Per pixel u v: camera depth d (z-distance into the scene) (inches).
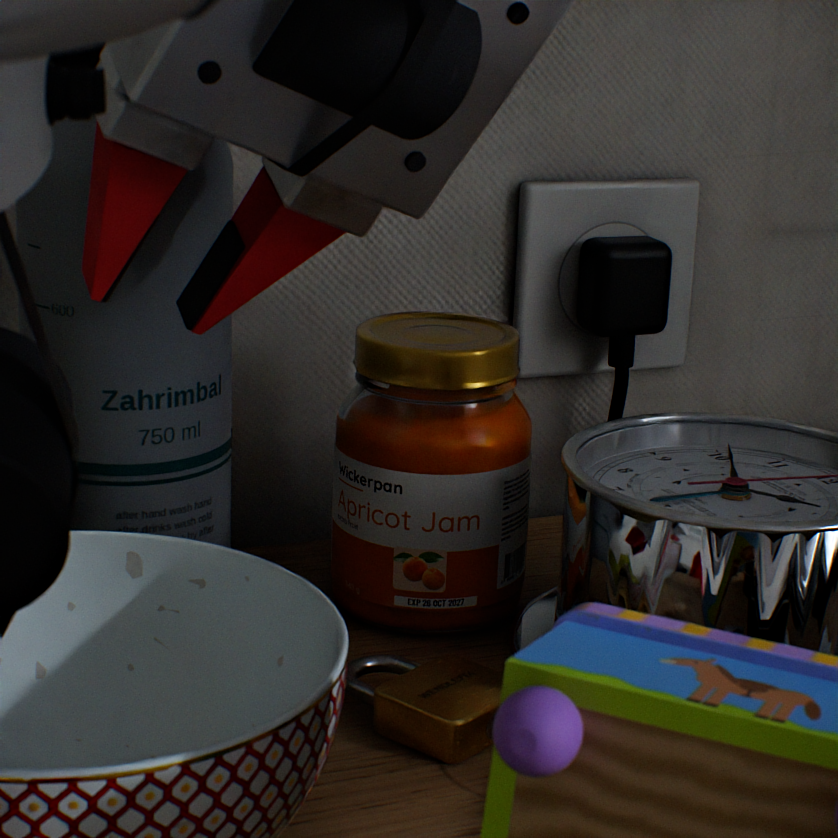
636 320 28.25
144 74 16.84
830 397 31.84
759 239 30.26
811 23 29.41
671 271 29.36
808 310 31.09
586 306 28.29
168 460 22.23
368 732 21.47
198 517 22.79
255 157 26.42
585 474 22.34
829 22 29.54
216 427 22.76
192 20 16.59
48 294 21.62
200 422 22.43
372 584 24.14
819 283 31.02
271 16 16.87
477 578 24.05
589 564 22.25
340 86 16.94
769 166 29.91
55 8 7.14
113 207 18.42
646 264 28.02
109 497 22.15
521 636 23.84
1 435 12.50
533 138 28.07
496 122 27.75
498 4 17.70
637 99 28.58
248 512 28.08
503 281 28.62
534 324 28.66
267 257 19.58
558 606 23.47
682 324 29.75
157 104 17.06
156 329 21.65
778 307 30.83
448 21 17.20
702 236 29.81
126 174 18.18
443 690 21.37
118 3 7.31
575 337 29.02
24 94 11.18
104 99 11.82
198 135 18.04
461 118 18.47
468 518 23.70
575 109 28.21
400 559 23.84
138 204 18.50
